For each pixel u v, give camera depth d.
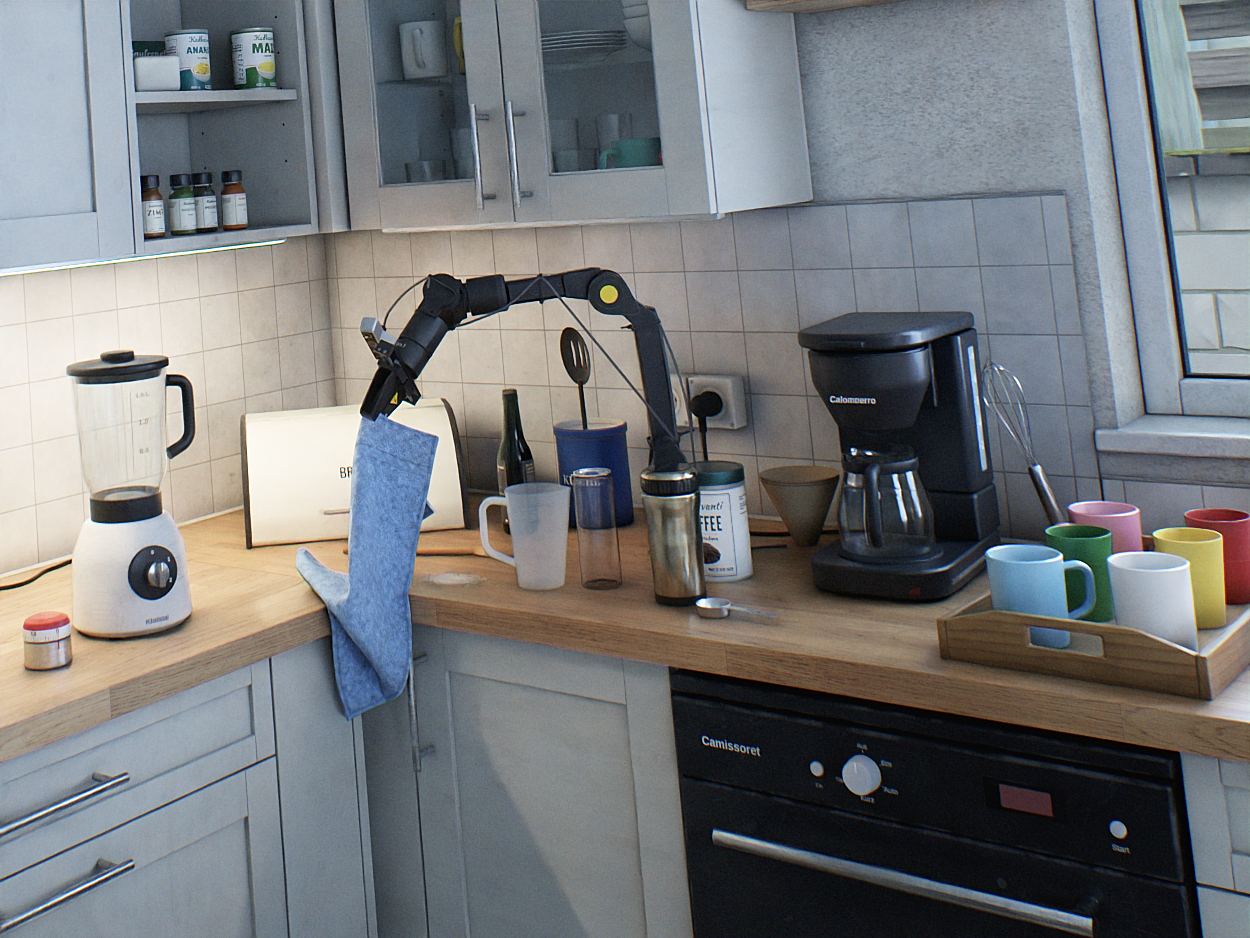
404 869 2.355
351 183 2.798
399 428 2.376
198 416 2.959
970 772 1.796
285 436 2.793
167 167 2.951
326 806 2.289
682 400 2.667
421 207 2.691
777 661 1.929
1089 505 2.092
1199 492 2.179
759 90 2.483
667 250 2.740
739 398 2.621
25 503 2.655
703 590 2.158
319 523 2.688
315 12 2.821
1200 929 1.668
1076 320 2.292
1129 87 2.378
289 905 2.213
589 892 2.151
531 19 2.551
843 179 2.541
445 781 2.309
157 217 2.624
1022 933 1.757
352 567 2.273
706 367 2.683
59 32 2.437
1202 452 2.168
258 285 3.115
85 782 2.001
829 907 1.905
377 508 2.349
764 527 2.550
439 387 3.062
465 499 2.703
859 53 2.530
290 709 2.262
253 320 3.094
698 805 2.025
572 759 2.175
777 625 2.029
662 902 2.068
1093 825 1.708
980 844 1.790
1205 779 1.652
